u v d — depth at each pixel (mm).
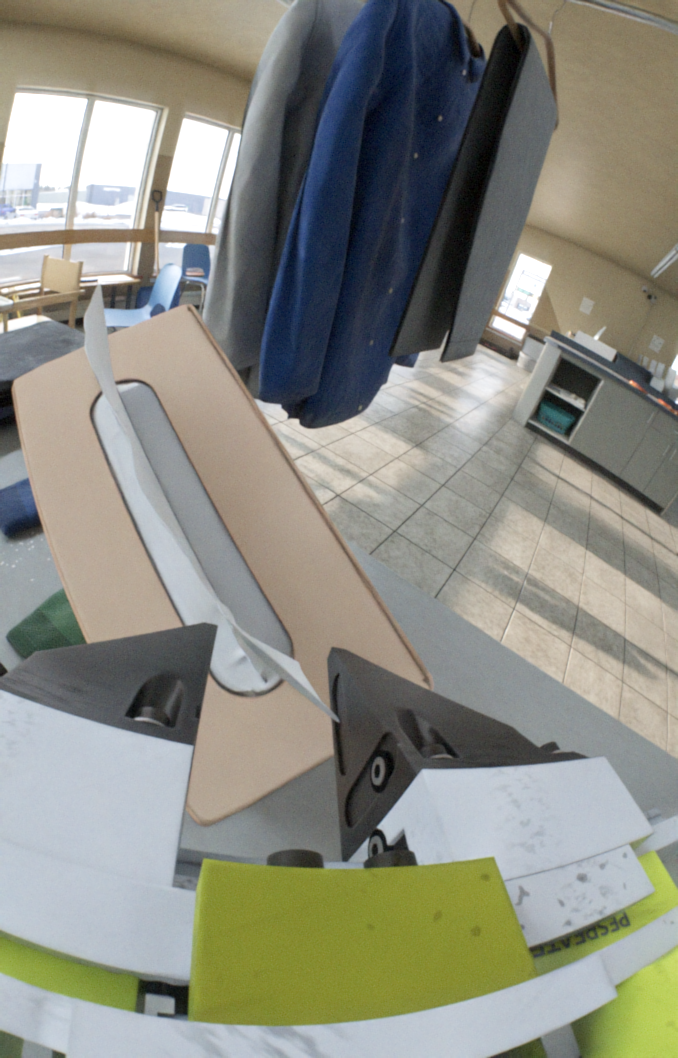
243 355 600
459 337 582
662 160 1531
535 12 754
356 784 76
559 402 3977
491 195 387
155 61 1903
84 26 1224
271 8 1239
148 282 3538
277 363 516
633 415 3118
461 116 443
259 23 1446
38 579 274
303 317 472
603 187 2641
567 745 273
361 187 417
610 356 3495
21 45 1068
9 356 423
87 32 1316
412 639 330
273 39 289
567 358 3296
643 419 3071
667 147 1338
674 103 883
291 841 189
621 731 291
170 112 2404
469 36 329
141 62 1835
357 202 432
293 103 375
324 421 683
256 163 396
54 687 52
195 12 1269
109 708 53
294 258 436
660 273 4151
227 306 529
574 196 3350
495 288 598
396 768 61
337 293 492
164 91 2198
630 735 288
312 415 648
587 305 6174
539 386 3589
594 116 1499
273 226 482
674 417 2853
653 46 576
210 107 2619
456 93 398
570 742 276
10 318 2514
